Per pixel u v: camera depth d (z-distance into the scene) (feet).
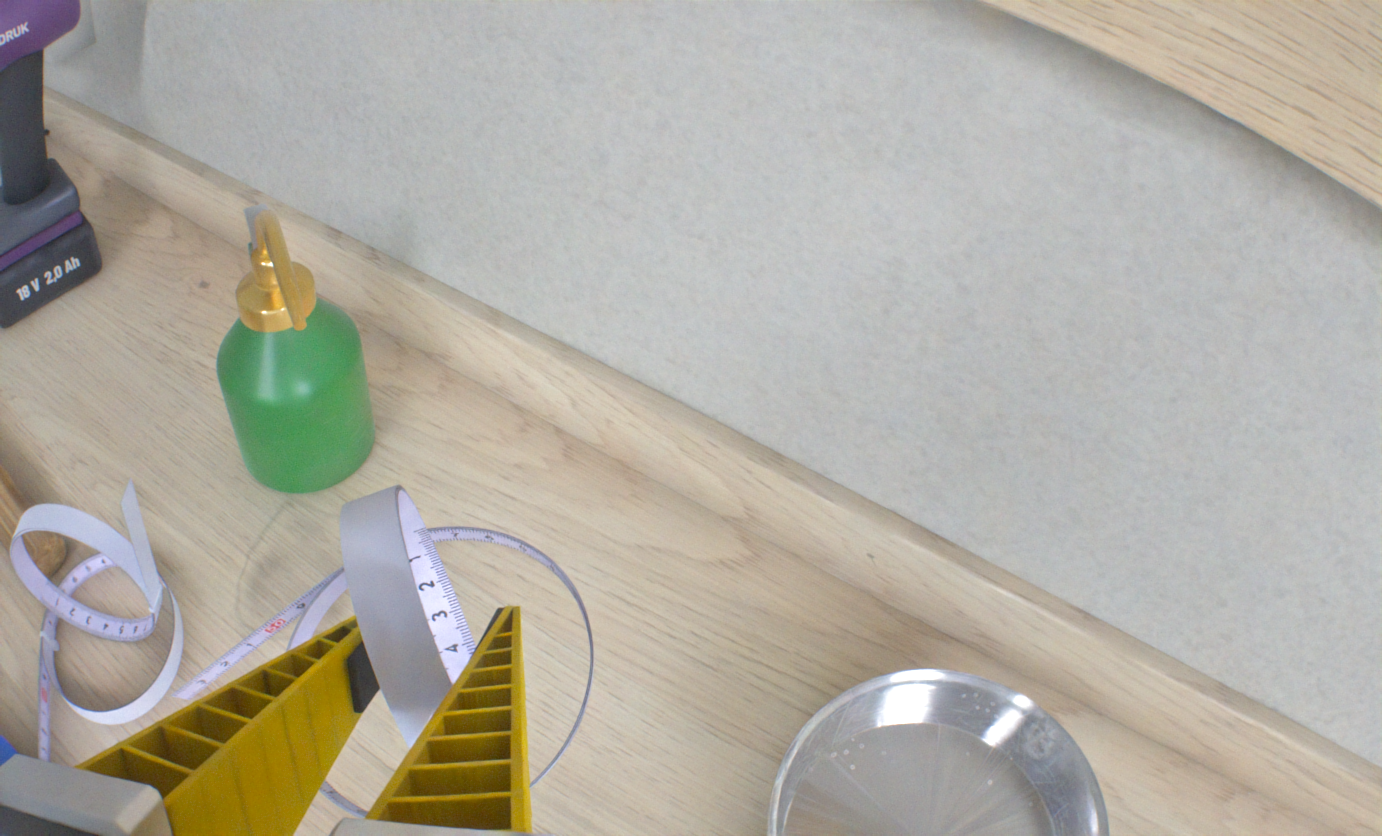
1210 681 1.280
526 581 1.478
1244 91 0.720
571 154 1.354
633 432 1.598
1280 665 1.197
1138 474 1.164
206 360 1.716
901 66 1.009
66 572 1.338
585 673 1.380
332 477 1.525
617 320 1.521
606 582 1.496
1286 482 1.033
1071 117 0.935
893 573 1.471
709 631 1.456
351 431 1.504
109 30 1.824
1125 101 0.887
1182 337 1.015
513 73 1.311
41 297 1.736
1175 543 1.192
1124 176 0.941
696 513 1.613
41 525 1.055
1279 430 1.001
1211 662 1.273
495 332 1.632
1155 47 0.748
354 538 0.595
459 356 1.735
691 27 1.118
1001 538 1.367
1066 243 1.033
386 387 1.725
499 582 1.470
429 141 1.492
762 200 1.233
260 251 1.268
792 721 1.363
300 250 1.819
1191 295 0.976
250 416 1.384
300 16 1.461
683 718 1.348
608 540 1.553
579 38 1.214
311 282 1.360
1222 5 0.681
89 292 1.815
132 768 0.350
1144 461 1.147
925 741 1.316
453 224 1.588
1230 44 0.700
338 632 0.568
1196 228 0.925
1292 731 1.219
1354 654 1.101
